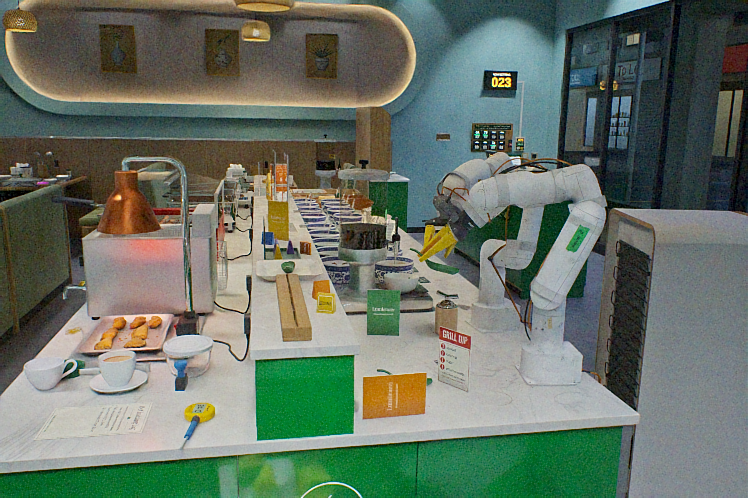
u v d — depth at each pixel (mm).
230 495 1324
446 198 1640
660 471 2512
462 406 1485
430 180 8336
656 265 2352
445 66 8079
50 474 1246
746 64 5061
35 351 4013
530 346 1655
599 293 5622
